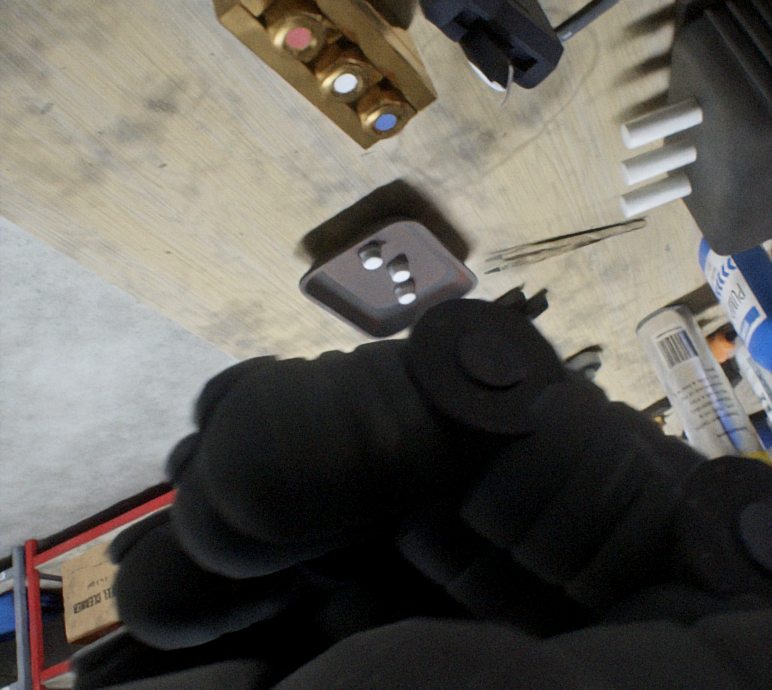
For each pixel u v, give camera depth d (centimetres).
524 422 6.4
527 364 6.8
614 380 107.5
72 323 213.1
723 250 61.5
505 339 6.9
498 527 6.6
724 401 87.3
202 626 8.3
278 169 58.7
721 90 51.9
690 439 89.2
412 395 6.4
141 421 265.3
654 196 62.0
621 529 6.3
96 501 306.6
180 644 8.4
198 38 47.9
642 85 61.4
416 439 6.3
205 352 241.2
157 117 52.0
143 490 309.4
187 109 52.0
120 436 269.9
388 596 8.9
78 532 326.1
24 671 298.1
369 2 44.8
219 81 50.9
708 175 57.7
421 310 75.6
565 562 6.5
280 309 73.5
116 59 47.7
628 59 58.7
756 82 50.5
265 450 5.9
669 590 6.0
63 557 312.2
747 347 80.2
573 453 6.4
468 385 6.5
